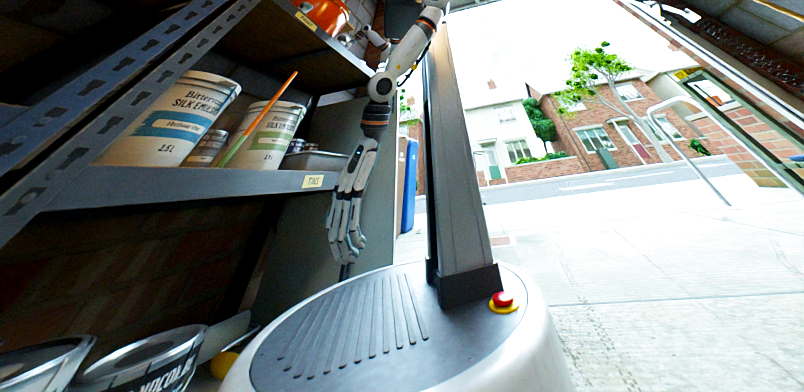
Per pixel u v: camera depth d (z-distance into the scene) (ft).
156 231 1.604
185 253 1.715
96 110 0.868
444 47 2.229
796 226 3.549
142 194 0.889
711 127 7.849
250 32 2.190
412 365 0.647
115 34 1.655
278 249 2.204
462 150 1.452
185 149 1.144
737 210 4.826
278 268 2.096
